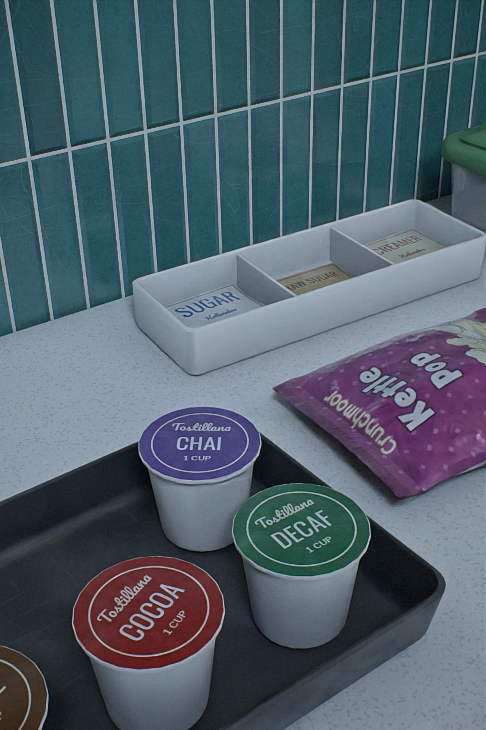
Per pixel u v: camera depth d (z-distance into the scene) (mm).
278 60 606
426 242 636
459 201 729
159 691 318
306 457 474
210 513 400
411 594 382
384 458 448
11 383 535
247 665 365
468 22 679
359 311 579
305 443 484
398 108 680
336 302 565
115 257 603
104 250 596
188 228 625
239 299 577
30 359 555
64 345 567
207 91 586
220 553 416
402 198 720
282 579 345
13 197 547
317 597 351
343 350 556
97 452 481
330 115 647
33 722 291
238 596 395
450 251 597
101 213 583
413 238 641
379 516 438
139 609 328
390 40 647
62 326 585
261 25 587
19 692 300
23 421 504
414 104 685
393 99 672
